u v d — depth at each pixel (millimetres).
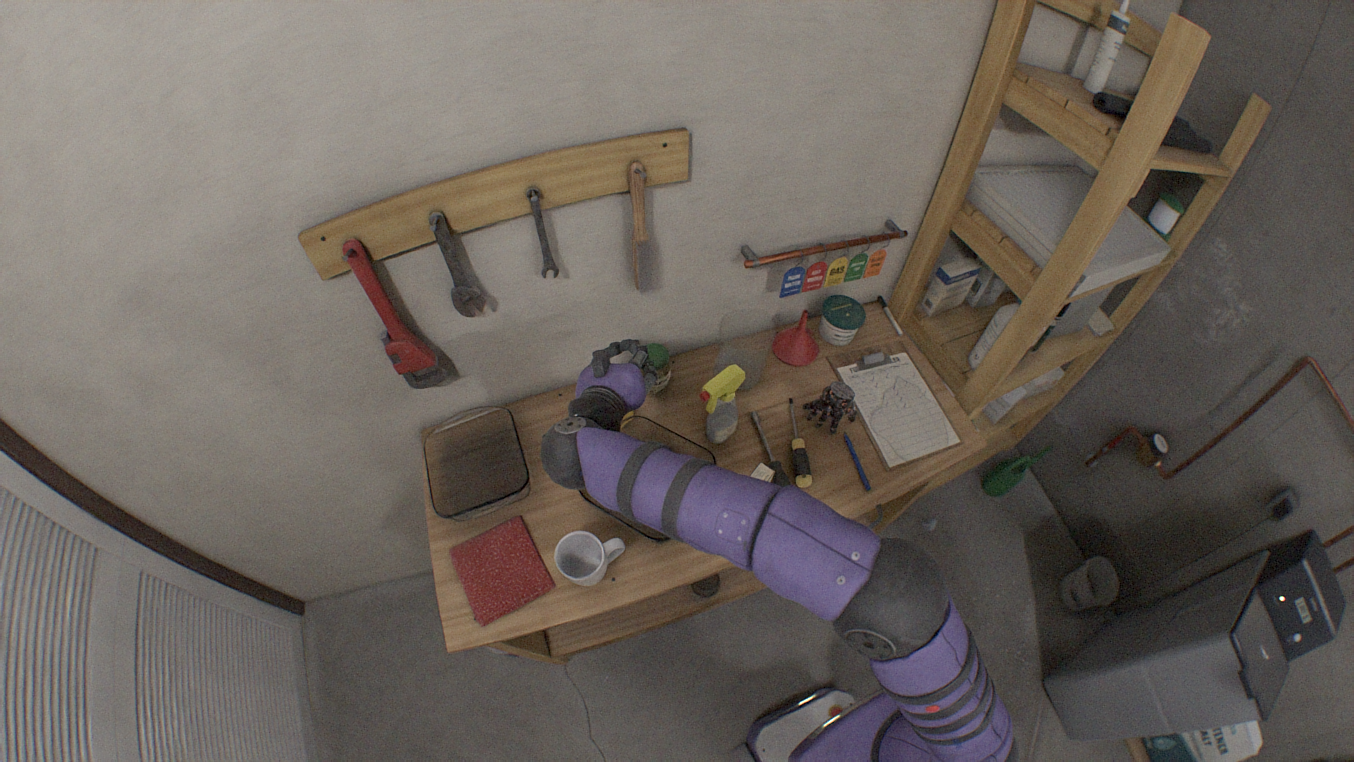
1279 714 548
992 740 336
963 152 847
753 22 562
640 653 1473
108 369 455
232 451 756
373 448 955
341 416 840
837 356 1116
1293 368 630
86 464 523
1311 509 592
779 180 820
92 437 502
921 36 642
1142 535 1304
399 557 1412
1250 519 828
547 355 959
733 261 947
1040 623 1472
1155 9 630
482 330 838
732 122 693
